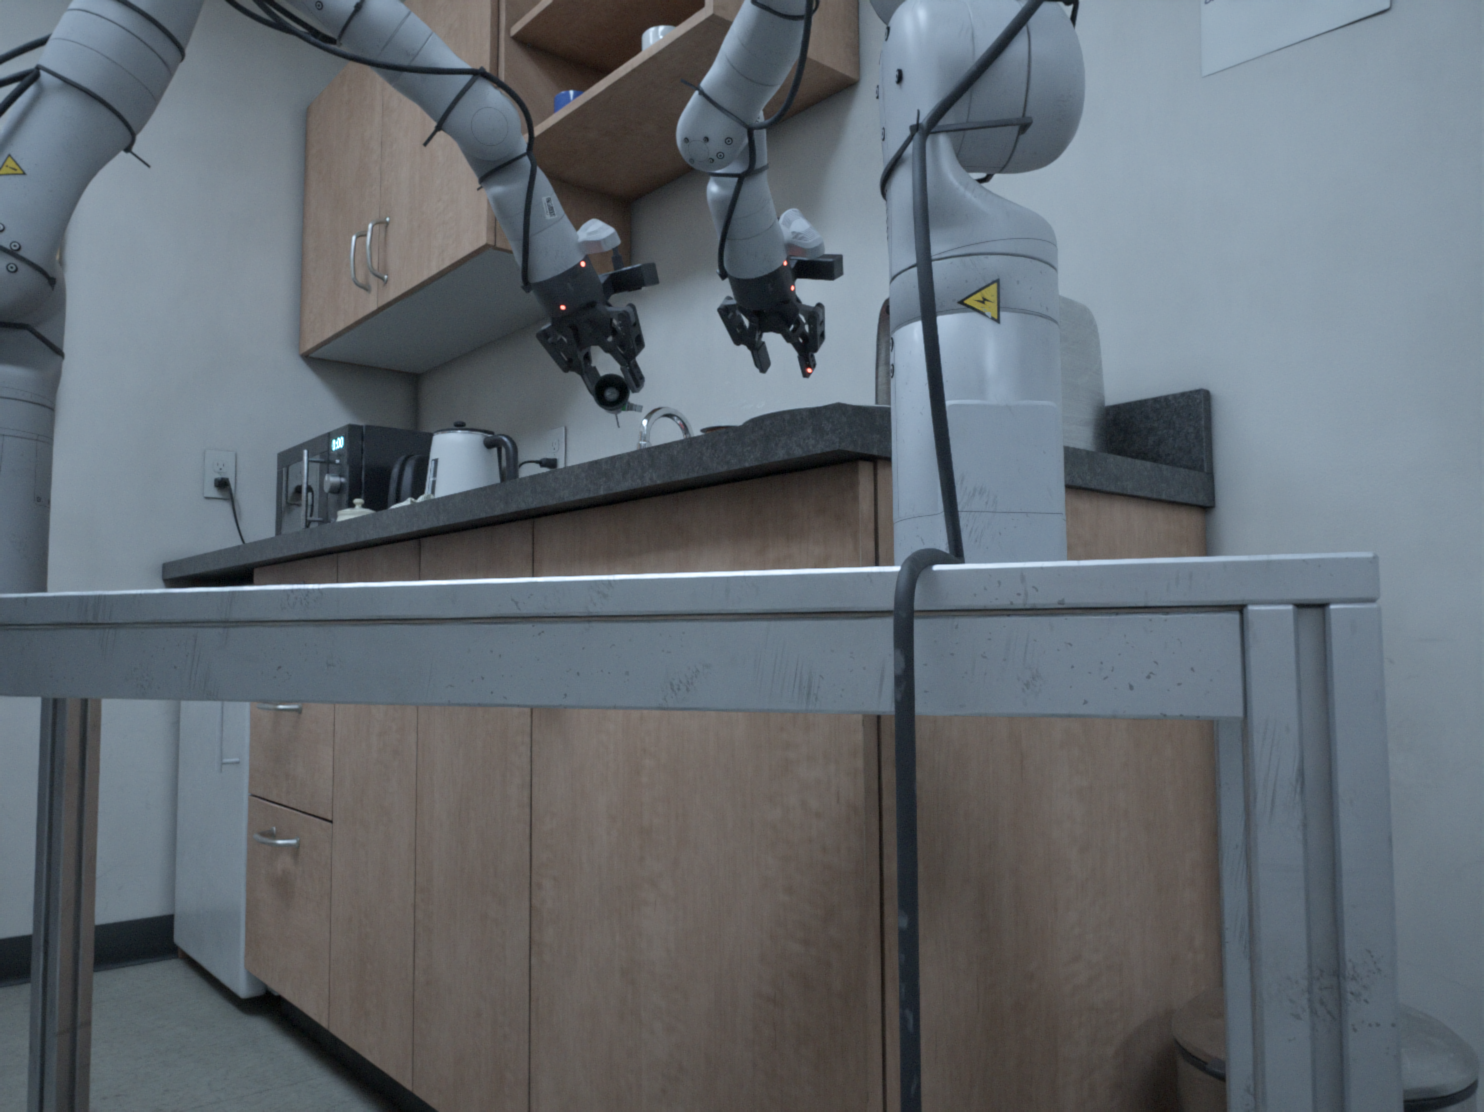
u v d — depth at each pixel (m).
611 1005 1.153
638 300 2.211
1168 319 1.336
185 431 2.622
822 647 0.414
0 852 2.329
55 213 0.896
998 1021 0.983
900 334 0.596
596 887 1.184
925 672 0.399
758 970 0.981
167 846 2.538
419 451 2.388
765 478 1.005
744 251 1.235
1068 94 0.587
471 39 2.118
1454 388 1.096
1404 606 1.122
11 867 2.340
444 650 0.476
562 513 1.274
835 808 0.918
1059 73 0.583
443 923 1.458
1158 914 1.166
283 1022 2.096
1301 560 0.355
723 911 1.022
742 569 1.024
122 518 2.523
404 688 0.483
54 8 2.495
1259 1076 0.355
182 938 2.434
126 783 2.493
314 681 0.501
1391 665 1.129
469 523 1.409
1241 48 1.279
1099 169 1.419
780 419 0.936
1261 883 0.352
